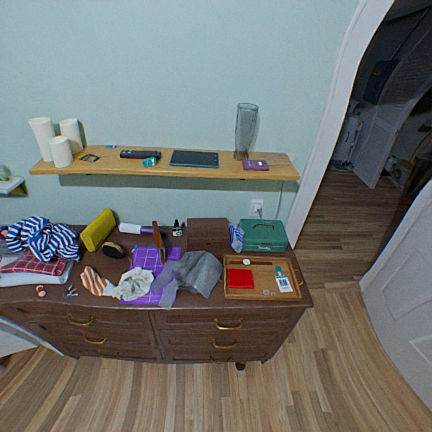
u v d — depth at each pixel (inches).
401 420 52.85
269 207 48.73
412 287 54.23
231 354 50.78
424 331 52.06
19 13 27.49
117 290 36.05
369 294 72.21
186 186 44.14
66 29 27.54
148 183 43.26
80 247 42.52
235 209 48.53
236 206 48.02
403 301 56.50
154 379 53.54
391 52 122.54
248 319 39.90
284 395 52.17
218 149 39.73
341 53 29.70
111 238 44.99
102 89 32.29
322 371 56.97
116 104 34.02
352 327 67.56
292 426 47.97
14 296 33.13
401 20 123.16
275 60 31.44
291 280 40.16
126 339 43.30
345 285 80.53
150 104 34.49
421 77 101.46
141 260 41.31
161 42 28.99
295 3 26.95
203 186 44.35
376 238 101.31
